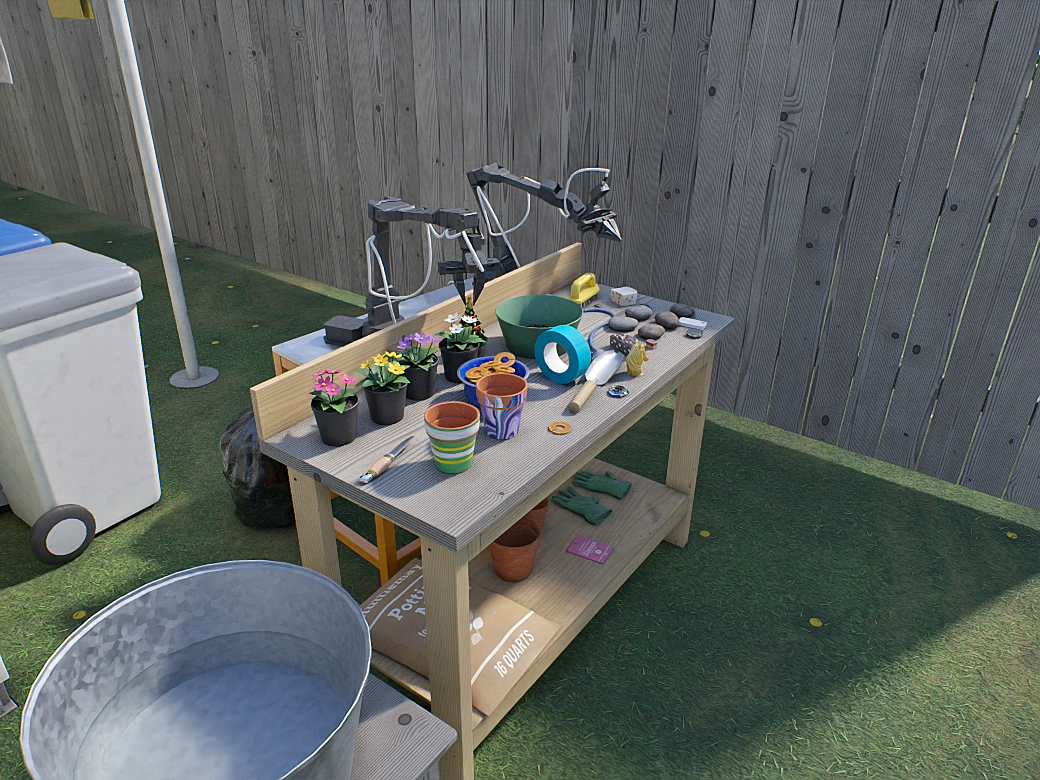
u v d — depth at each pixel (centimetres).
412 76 366.4
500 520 155.6
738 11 270.5
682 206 310.2
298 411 170.5
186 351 357.9
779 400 317.0
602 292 243.5
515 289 225.4
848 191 271.3
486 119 350.7
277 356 232.3
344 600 144.6
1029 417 264.2
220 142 473.3
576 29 308.6
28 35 559.9
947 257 260.7
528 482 153.1
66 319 228.9
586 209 237.2
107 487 259.8
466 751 173.0
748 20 269.7
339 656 149.2
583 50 310.2
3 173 671.4
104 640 140.1
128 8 477.4
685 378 217.5
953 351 270.7
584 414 176.0
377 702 154.5
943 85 243.1
